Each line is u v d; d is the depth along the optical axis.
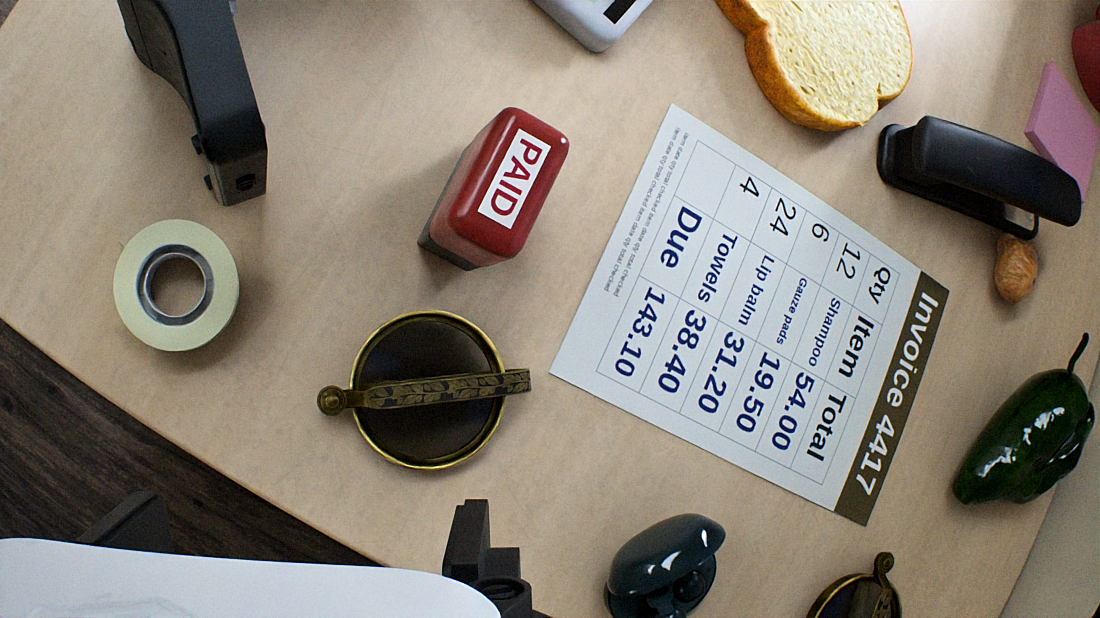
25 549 0.124
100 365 0.350
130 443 1.015
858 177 0.474
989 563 0.495
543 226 0.415
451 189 0.352
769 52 0.435
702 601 0.429
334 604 0.116
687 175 0.439
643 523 0.421
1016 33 0.534
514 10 0.418
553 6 0.411
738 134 0.451
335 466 0.379
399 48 0.399
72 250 0.348
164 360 0.359
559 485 0.410
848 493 0.458
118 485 1.005
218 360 0.366
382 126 0.395
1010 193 0.446
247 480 0.367
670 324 0.431
